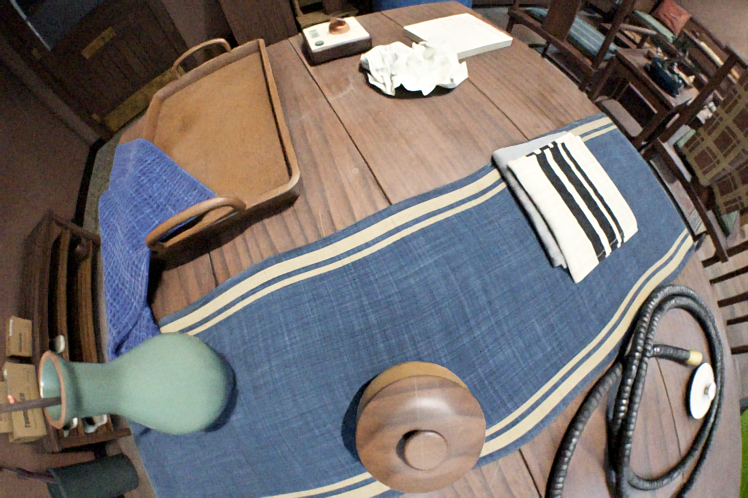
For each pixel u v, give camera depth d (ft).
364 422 0.374
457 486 0.505
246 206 0.721
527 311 0.647
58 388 0.206
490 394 0.584
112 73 3.713
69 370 0.209
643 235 0.682
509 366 0.604
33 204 2.586
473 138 0.853
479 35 1.040
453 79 0.908
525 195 0.726
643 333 0.511
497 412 0.564
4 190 1.811
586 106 0.906
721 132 1.129
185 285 0.744
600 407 0.525
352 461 0.549
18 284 1.962
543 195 0.697
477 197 0.769
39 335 1.688
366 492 0.514
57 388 0.204
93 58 3.048
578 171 0.752
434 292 0.686
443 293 0.684
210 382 0.469
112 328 0.640
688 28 2.972
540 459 0.502
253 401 0.615
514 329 0.635
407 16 1.213
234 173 0.851
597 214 0.694
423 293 0.688
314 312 0.690
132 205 0.771
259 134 0.905
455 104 0.916
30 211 2.492
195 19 3.953
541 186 0.728
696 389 0.427
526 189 0.716
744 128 0.805
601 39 2.716
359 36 1.001
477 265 0.702
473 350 0.628
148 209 0.798
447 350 0.634
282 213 0.801
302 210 0.799
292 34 4.139
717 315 0.522
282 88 1.023
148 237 0.606
